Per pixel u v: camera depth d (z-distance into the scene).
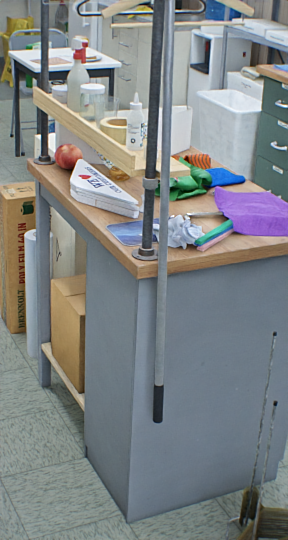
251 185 2.567
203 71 5.433
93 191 2.332
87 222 2.269
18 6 8.184
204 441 2.410
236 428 2.446
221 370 2.312
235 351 2.303
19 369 3.179
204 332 2.221
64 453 2.721
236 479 2.551
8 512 2.445
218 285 2.170
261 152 4.544
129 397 2.237
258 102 4.726
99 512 2.466
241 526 2.407
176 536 2.384
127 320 2.162
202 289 2.152
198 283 2.138
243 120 4.526
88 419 2.604
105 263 2.246
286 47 4.563
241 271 2.184
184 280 2.113
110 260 2.208
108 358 2.342
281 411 2.501
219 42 5.311
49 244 2.818
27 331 3.227
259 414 2.463
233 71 5.453
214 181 2.530
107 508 2.484
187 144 2.879
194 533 2.399
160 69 1.832
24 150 5.740
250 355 2.336
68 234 3.086
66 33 7.700
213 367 2.293
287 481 2.630
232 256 2.109
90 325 2.441
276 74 4.223
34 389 3.058
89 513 2.460
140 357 2.162
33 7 8.256
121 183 2.530
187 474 2.442
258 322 2.293
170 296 2.116
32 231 3.090
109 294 2.255
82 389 2.695
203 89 5.501
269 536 2.360
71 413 2.931
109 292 2.252
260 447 2.533
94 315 2.395
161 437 2.325
